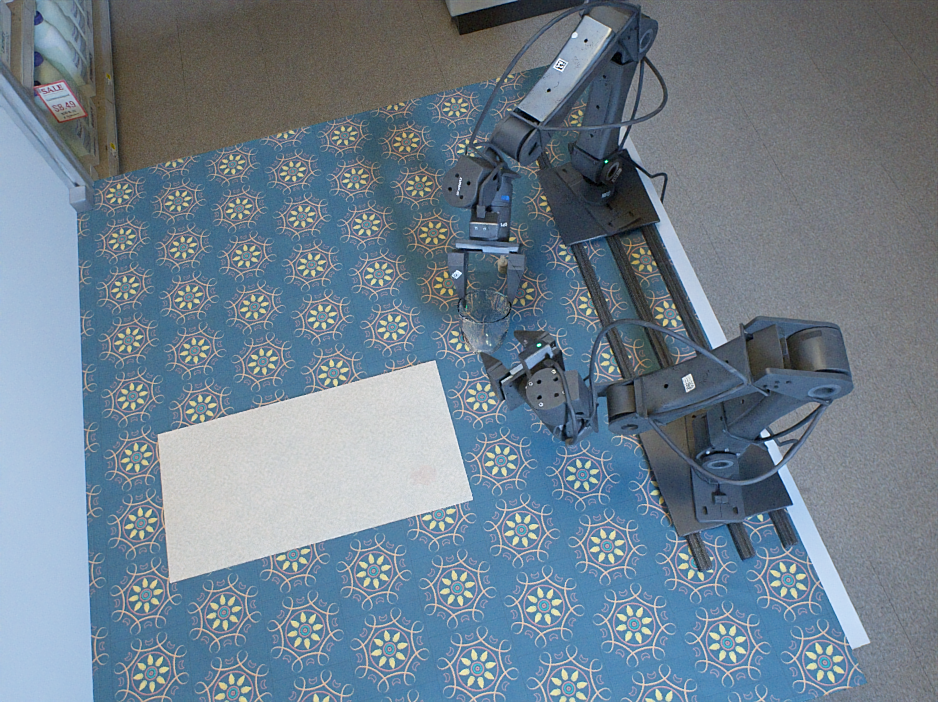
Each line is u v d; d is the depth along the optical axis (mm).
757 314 2320
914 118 2594
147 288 1603
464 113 1742
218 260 1619
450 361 1468
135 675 1262
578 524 1310
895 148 2546
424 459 1381
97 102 2744
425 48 2936
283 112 2852
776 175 2539
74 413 1450
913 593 1938
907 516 2022
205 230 1657
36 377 1346
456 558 1303
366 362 1482
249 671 1250
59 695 1162
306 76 2924
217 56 3014
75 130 2509
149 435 1453
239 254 1621
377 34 2992
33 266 1443
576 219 1556
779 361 940
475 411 1418
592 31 1182
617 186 1583
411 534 1327
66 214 1653
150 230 1670
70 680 1201
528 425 1397
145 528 1372
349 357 1490
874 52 2738
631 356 1441
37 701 1105
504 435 1393
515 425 1399
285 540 1337
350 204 1655
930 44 2733
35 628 1147
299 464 1397
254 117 2853
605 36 1174
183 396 1483
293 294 1565
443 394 1434
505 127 1194
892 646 1889
